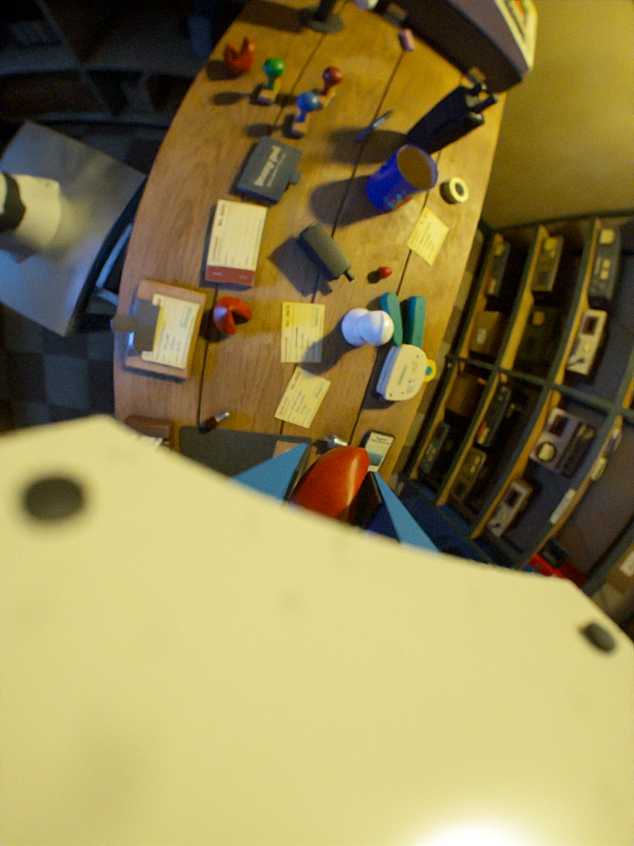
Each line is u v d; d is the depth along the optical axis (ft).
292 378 1.357
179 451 1.270
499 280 4.275
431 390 5.873
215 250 0.891
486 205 3.421
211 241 0.864
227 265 0.945
